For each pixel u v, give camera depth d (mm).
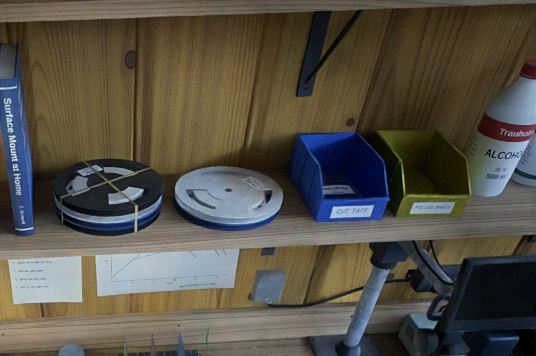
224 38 873
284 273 1180
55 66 887
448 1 677
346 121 977
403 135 967
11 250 854
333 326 1293
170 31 861
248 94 935
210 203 900
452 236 883
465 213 904
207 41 874
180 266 1173
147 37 869
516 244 1185
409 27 877
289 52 892
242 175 985
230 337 1299
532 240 1171
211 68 903
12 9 656
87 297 1219
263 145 999
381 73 927
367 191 927
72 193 877
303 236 867
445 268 1198
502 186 928
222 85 922
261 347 1292
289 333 1301
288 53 893
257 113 962
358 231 871
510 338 788
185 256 1156
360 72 920
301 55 896
